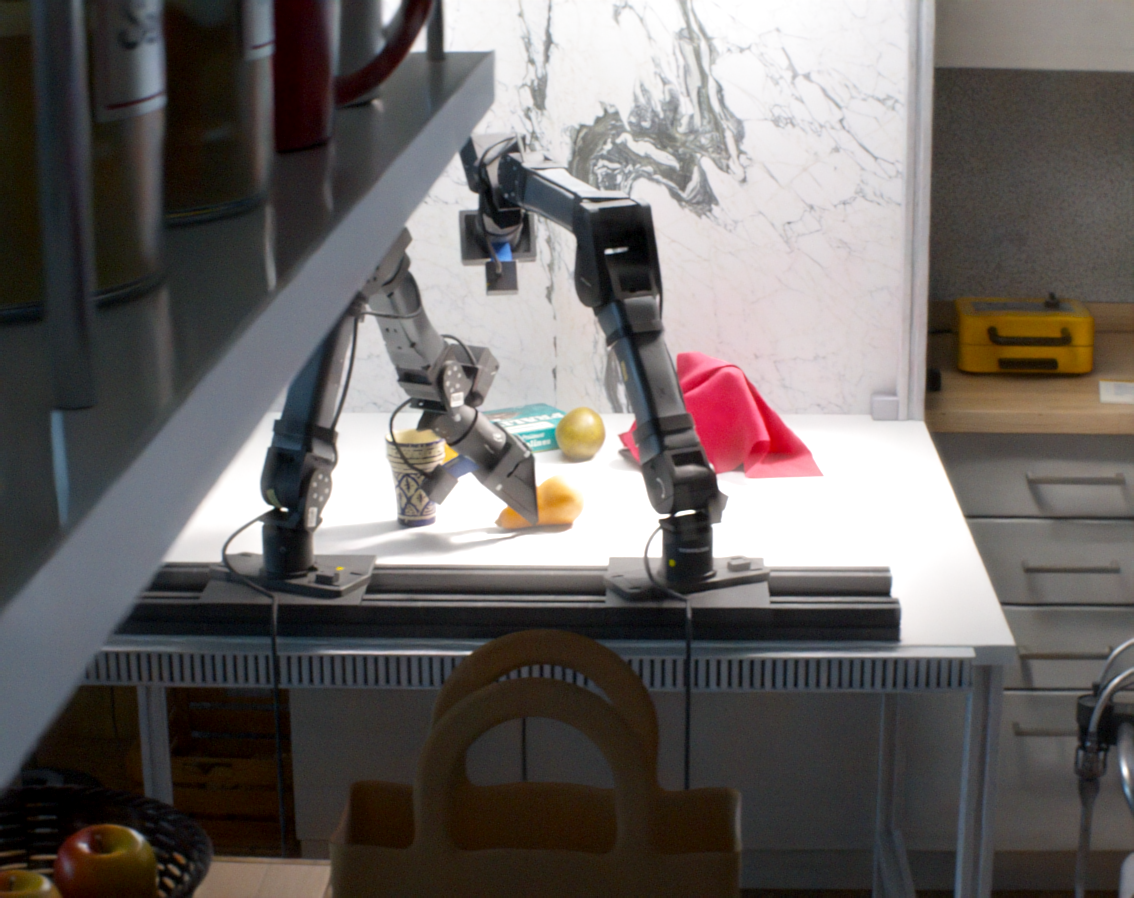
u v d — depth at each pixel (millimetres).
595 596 2787
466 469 3122
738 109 3626
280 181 792
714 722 4029
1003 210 4347
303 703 4066
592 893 1546
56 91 480
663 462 2775
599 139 3646
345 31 963
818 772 4042
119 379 524
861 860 4147
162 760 3900
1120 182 4318
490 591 2881
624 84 3622
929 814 4051
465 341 3740
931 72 3559
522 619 2765
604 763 4061
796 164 3645
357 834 1660
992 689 2757
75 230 488
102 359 543
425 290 3720
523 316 3725
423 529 3179
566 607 2752
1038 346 3968
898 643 2740
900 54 3593
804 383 3737
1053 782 4021
